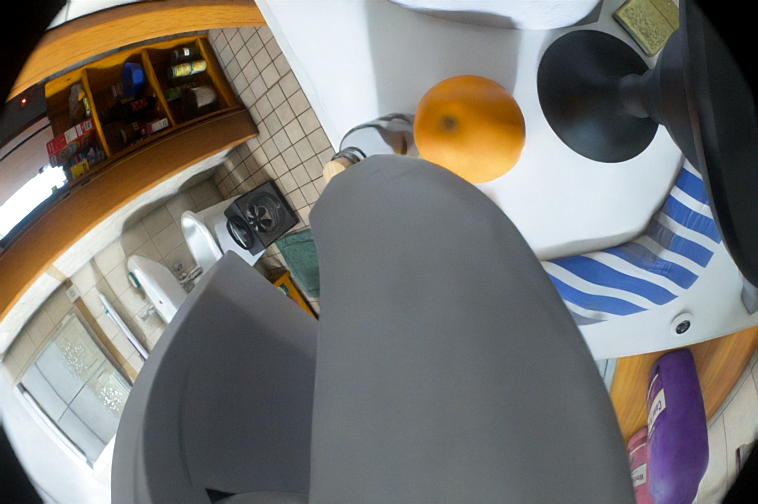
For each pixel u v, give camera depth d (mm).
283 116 1190
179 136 930
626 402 320
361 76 190
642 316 193
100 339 972
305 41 183
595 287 195
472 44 144
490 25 127
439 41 151
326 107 218
